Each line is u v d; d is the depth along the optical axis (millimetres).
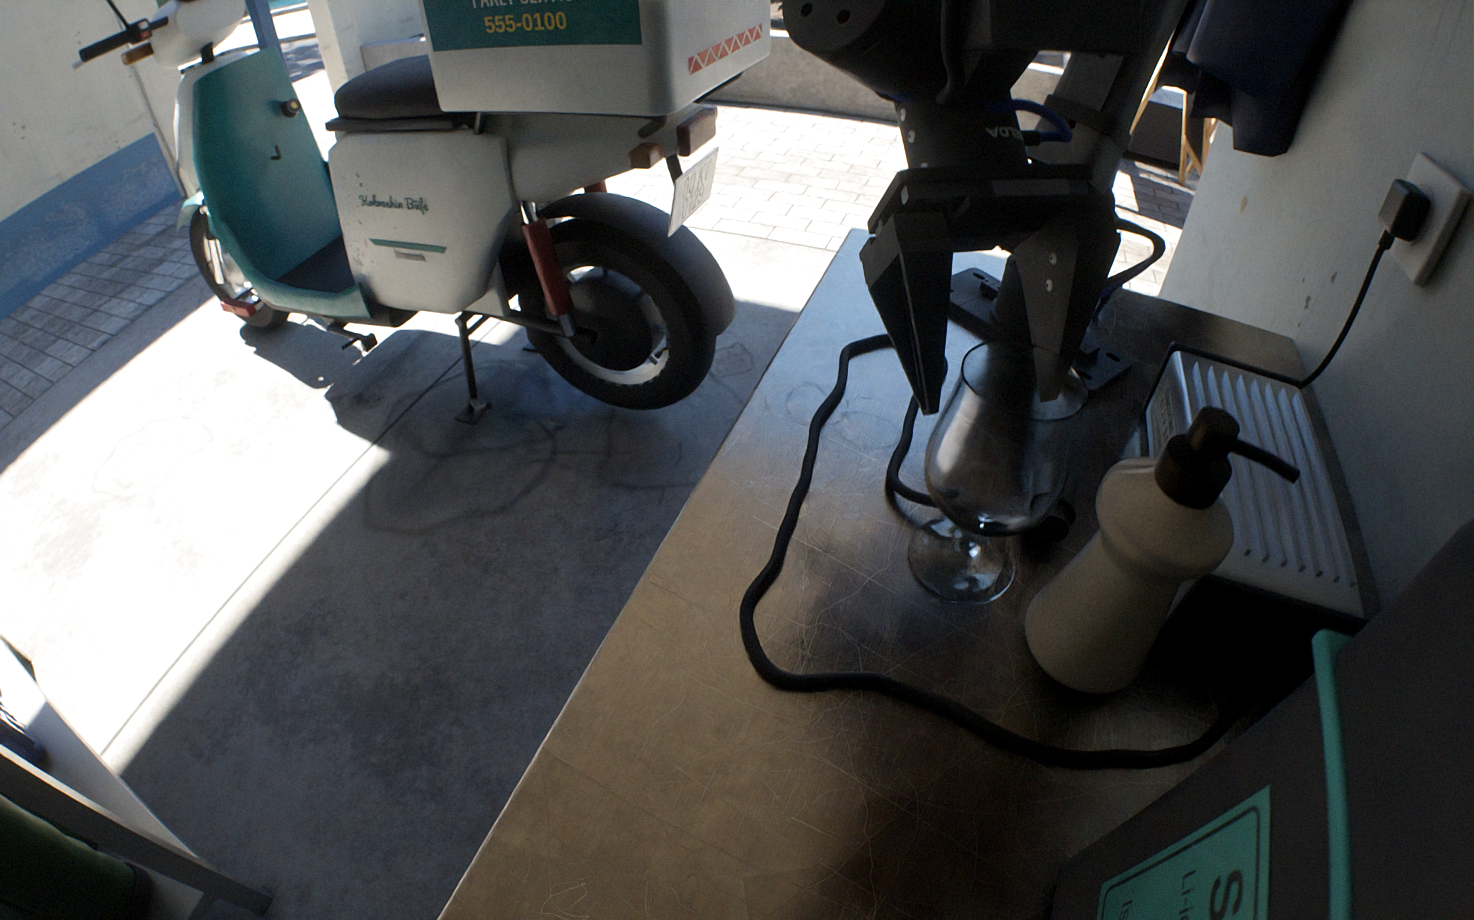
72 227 2638
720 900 286
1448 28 311
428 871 920
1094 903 221
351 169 1197
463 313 1458
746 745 339
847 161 2718
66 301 2429
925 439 489
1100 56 419
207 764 1024
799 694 358
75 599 1276
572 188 1133
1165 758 307
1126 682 328
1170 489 258
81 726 1055
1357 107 468
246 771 1020
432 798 1003
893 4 245
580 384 1563
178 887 743
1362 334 451
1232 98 651
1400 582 348
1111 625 304
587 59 829
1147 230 464
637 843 306
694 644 382
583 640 1207
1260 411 399
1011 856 289
